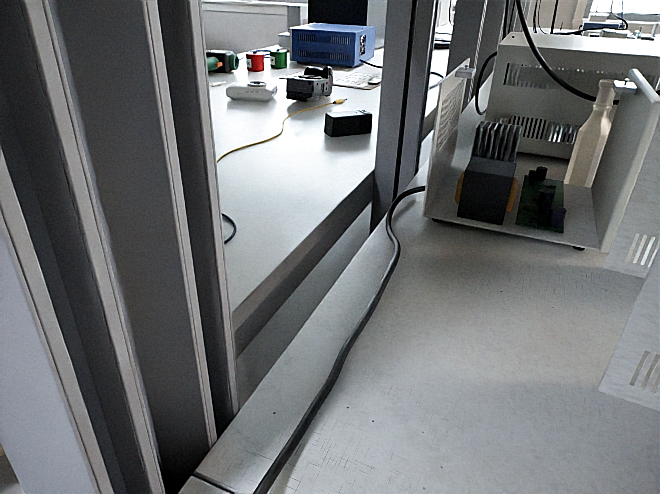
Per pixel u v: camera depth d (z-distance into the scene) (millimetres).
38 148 197
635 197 517
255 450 341
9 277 178
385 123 785
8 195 166
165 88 224
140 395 257
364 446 346
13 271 175
